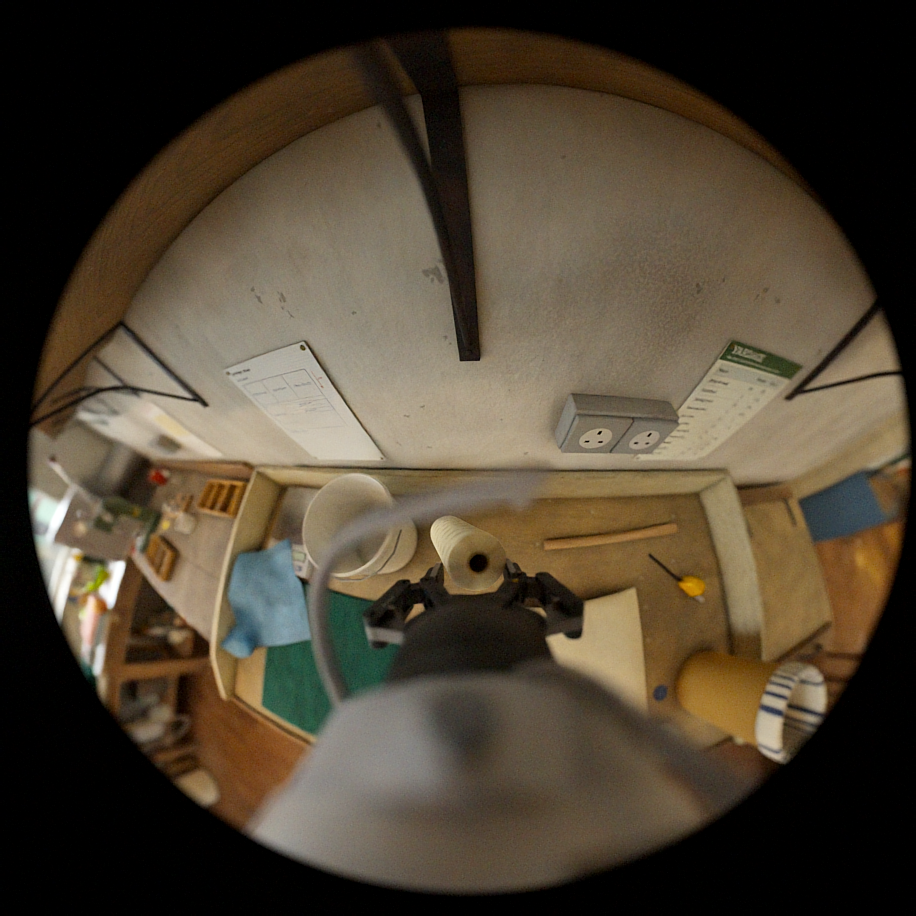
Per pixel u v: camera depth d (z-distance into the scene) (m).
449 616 0.076
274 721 0.251
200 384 0.250
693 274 0.113
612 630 0.316
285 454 0.480
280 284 0.147
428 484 0.513
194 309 0.138
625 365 0.222
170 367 0.201
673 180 0.058
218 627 0.317
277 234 0.105
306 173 0.070
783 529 0.351
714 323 0.143
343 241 0.125
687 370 0.205
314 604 0.056
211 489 0.581
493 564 0.186
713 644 0.280
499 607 0.082
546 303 0.175
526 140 0.062
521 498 0.058
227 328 0.175
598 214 0.099
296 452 0.466
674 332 0.169
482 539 0.187
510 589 0.129
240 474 0.590
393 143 0.064
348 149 0.062
